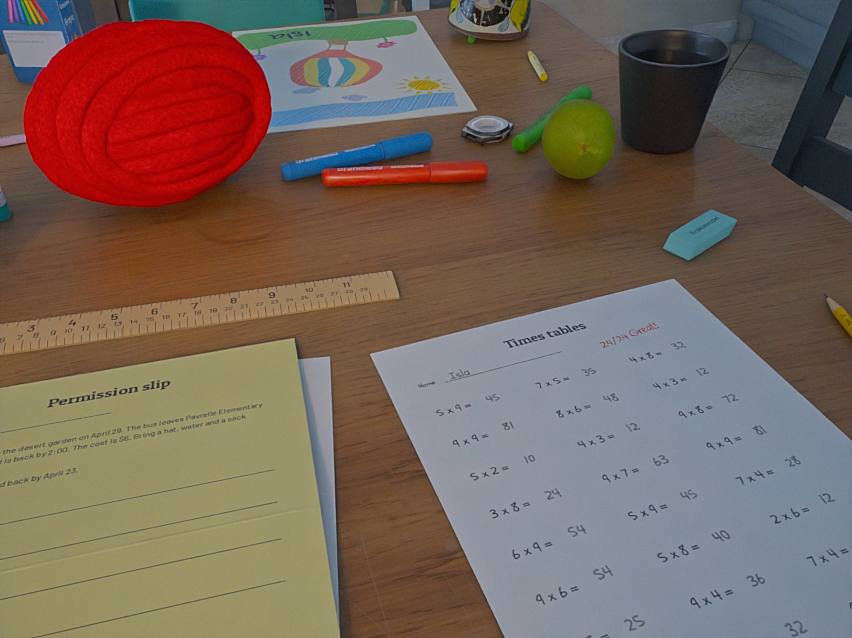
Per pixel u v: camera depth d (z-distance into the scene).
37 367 0.485
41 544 0.373
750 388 0.454
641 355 0.479
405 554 0.372
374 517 0.389
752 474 0.404
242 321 0.517
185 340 0.502
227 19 1.145
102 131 0.548
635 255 0.566
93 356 0.492
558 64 0.866
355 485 0.405
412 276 0.553
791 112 2.572
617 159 0.685
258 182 0.668
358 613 0.348
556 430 0.431
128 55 0.556
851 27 0.875
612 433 0.428
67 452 0.422
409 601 0.352
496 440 0.427
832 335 0.490
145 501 0.391
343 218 0.618
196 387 0.460
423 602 0.352
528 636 0.337
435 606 0.350
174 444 0.422
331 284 0.542
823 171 0.941
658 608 0.346
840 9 0.889
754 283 0.536
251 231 0.606
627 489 0.398
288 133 0.744
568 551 0.370
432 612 0.348
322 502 0.394
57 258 0.582
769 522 0.381
